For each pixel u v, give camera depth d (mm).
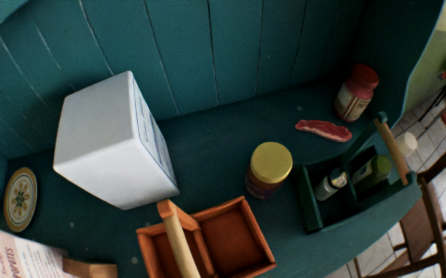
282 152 267
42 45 226
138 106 247
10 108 272
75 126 204
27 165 377
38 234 257
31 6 171
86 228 290
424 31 199
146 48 308
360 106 362
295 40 376
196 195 341
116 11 243
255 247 267
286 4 308
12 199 295
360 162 338
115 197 265
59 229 278
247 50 369
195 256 263
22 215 273
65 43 245
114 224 302
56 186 345
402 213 248
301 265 240
